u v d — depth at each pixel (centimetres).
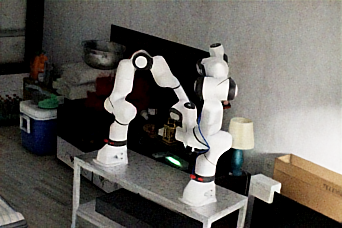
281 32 349.6
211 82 282.9
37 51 577.5
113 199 356.3
